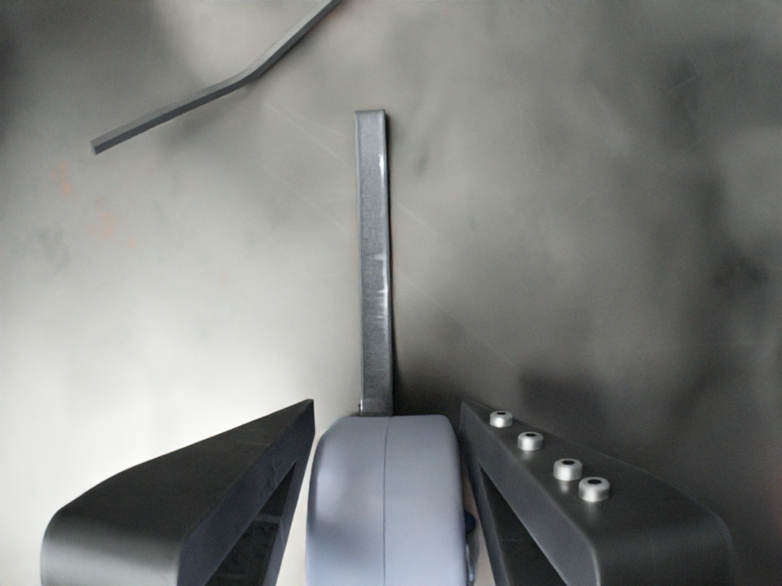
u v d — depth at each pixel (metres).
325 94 0.186
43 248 0.188
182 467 0.092
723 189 0.177
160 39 0.192
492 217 0.180
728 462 0.170
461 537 0.119
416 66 0.186
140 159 0.188
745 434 0.170
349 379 0.179
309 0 0.190
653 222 0.178
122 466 0.180
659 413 0.173
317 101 0.186
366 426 0.152
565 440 0.106
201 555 0.073
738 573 0.166
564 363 0.176
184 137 0.188
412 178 0.183
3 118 0.193
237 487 0.088
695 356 0.173
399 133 0.184
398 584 0.116
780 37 0.180
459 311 0.179
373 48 0.187
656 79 0.181
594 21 0.184
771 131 0.178
